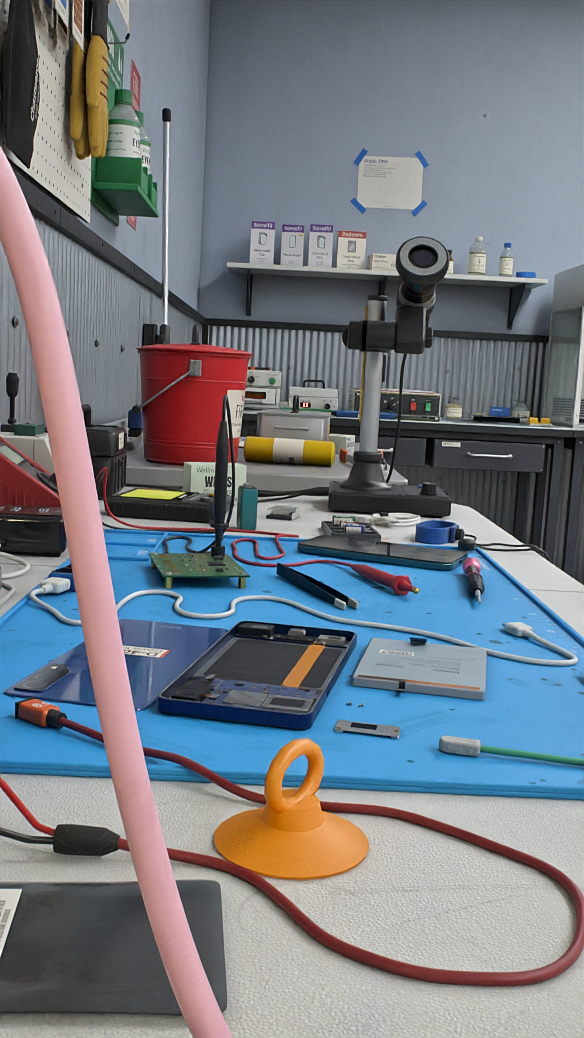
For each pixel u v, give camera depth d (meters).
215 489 0.826
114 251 2.011
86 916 0.292
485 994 0.276
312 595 0.756
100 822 0.368
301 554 0.928
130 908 0.299
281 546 0.966
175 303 3.195
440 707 0.510
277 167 4.415
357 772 0.420
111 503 1.117
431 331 1.216
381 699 0.518
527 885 0.338
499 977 0.279
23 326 1.389
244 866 0.337
